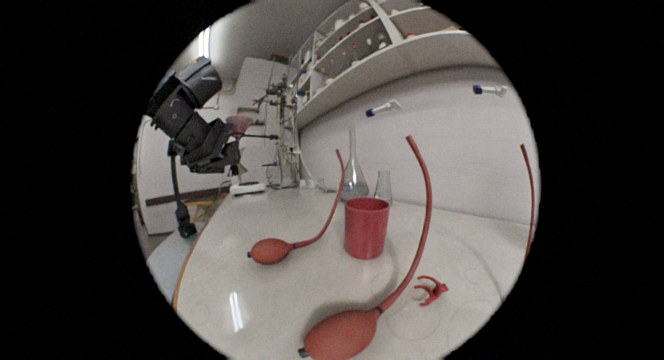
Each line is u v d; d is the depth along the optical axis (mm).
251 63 671
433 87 296
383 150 549
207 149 103
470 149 257
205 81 61
